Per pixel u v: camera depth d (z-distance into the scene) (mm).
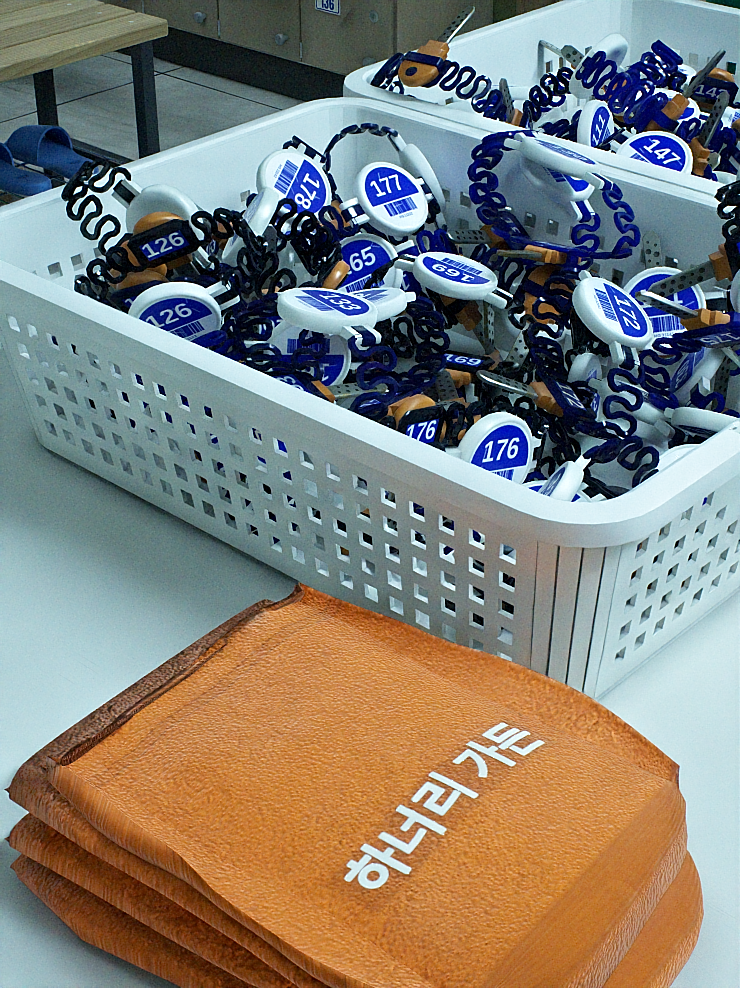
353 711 559
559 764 536
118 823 521
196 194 880
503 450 666
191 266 770
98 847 527
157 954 530
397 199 828
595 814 516
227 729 555
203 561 742
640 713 650
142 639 693
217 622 703
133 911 532
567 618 612
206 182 883
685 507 587
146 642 691
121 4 4339
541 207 870
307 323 659
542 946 470
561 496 631
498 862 497
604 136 948
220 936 516
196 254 815
